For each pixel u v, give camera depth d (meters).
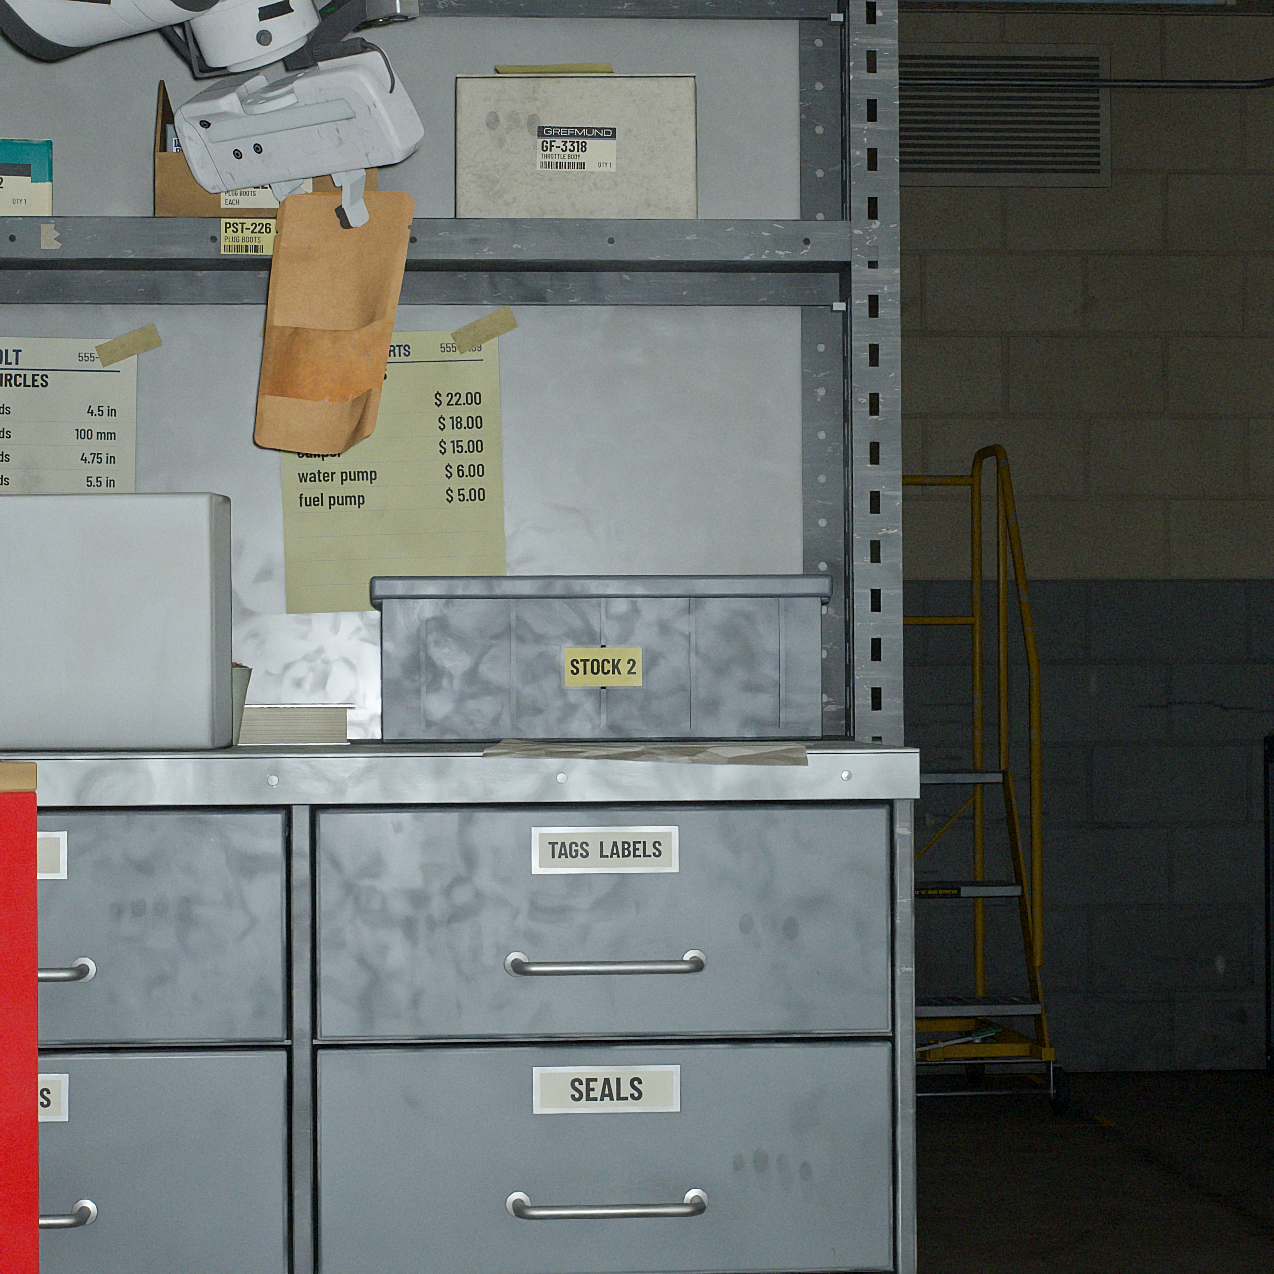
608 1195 2.149
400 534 2.747
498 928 2.146
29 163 2.466
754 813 2.161
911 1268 2.168
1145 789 7.936
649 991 2.154
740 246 2.471
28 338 2.725
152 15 2.182
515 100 2.501
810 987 2.162
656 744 2.271
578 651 2.482
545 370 2.760
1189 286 7.964
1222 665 7.956
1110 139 7.941
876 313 7.902
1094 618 7.933
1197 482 7.959
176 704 2.192
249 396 2.740
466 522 2.751
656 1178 2.152
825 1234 2.160
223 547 2.226
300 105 2.298
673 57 2.772
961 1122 7.017
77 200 2.731
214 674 2.194
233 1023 2.132
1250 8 7.900
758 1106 2.158
